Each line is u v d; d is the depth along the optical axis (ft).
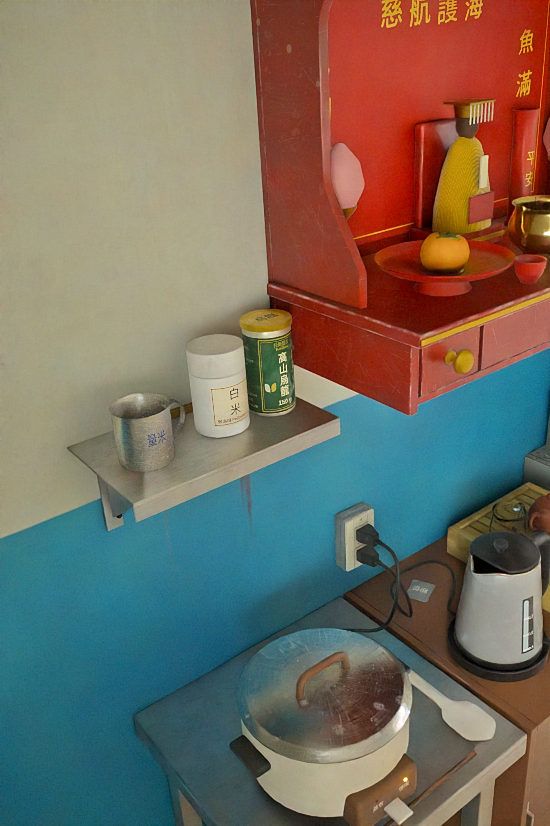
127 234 3.520
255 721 3.696
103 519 3.939
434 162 4.306
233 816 3.875
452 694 4.484
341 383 3.844
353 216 4.225
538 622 4.515
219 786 4.032
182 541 4.306
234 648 4.847
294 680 3.885
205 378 3.531
